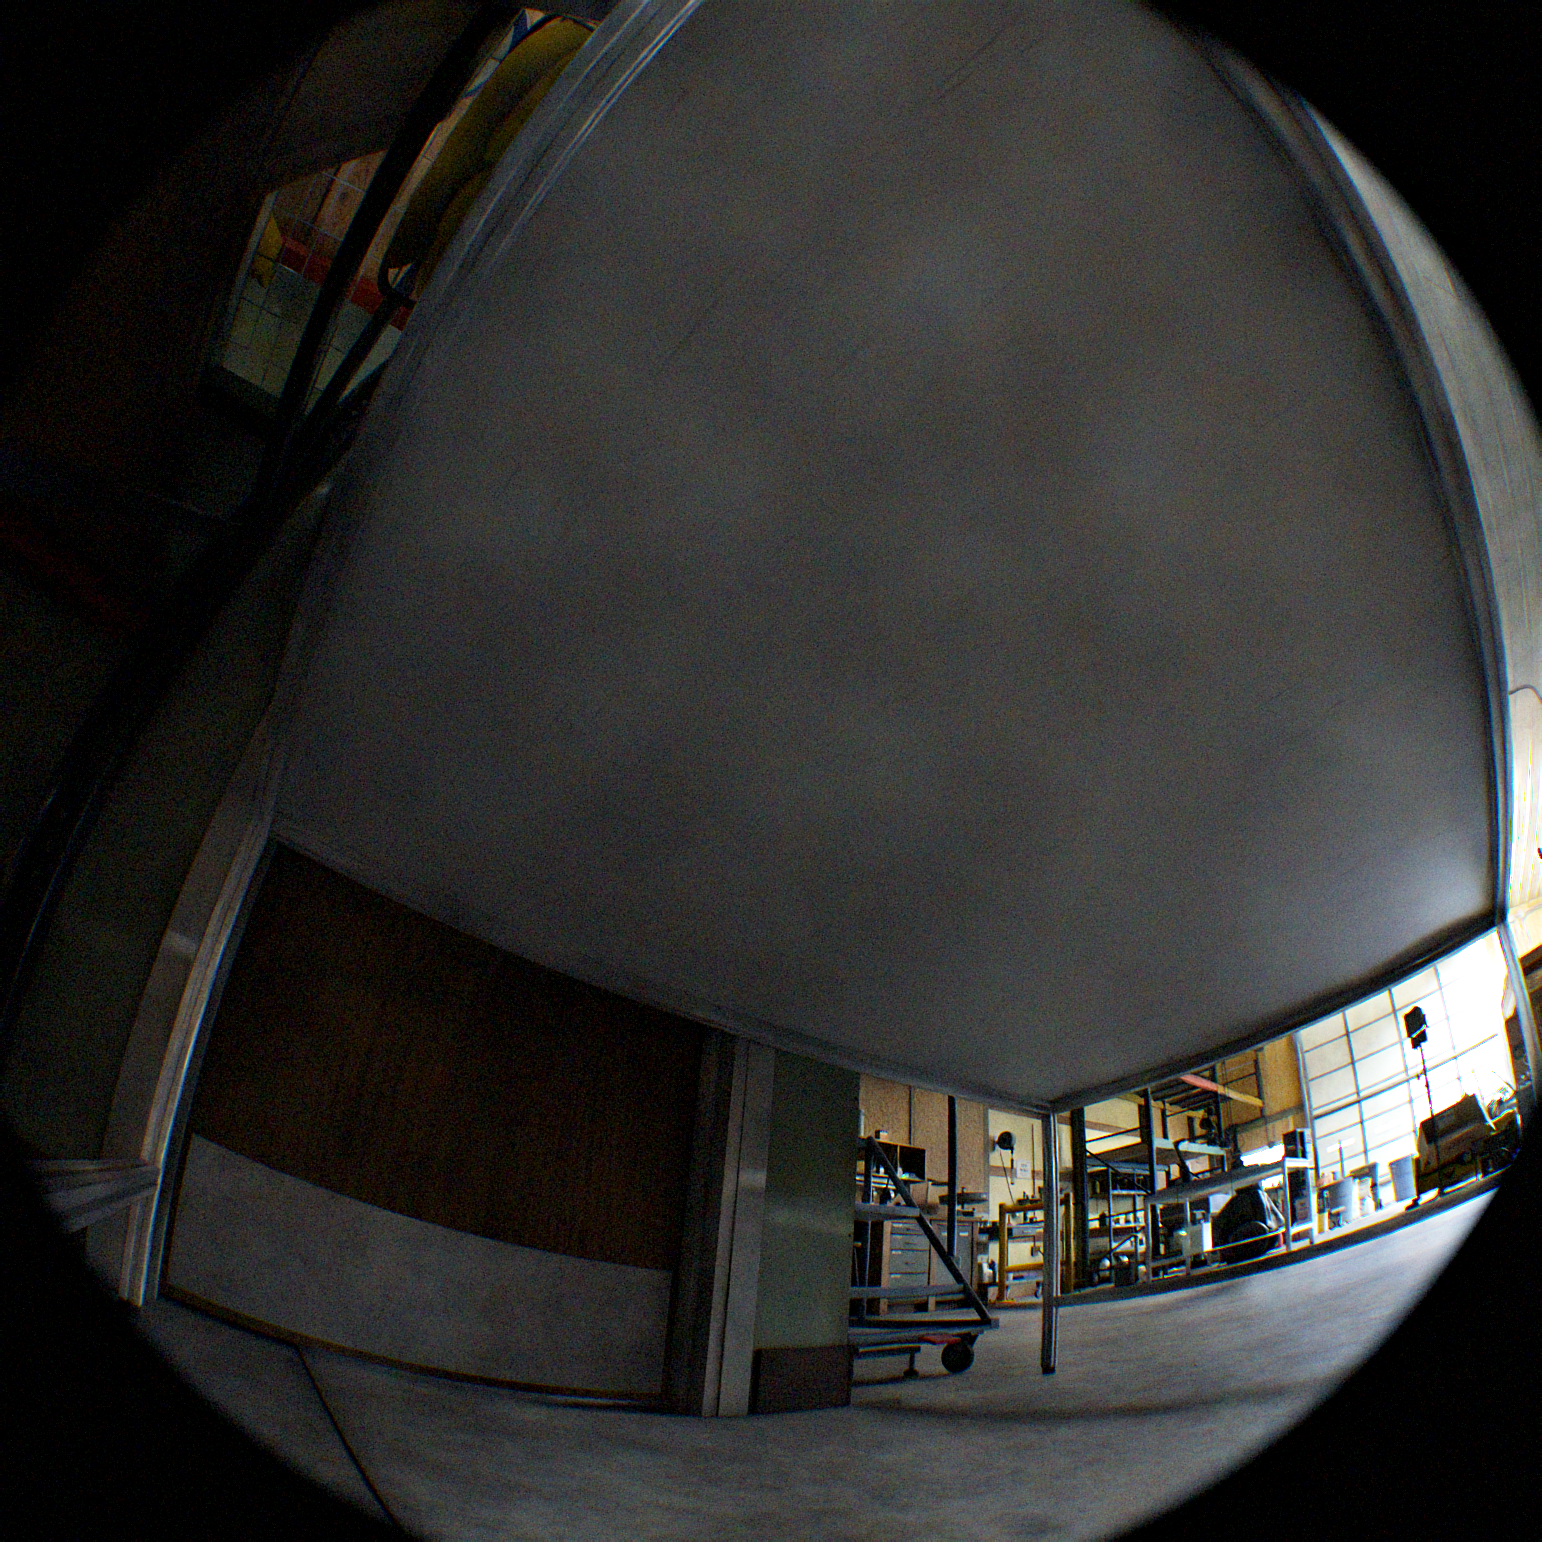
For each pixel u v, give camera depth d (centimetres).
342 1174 87.5
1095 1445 59.4
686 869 90.6
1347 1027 1054.5
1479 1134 362.3
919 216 34.8
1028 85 26.9
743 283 39.2
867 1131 655.5
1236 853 81.3
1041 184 31.9
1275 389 38.6
